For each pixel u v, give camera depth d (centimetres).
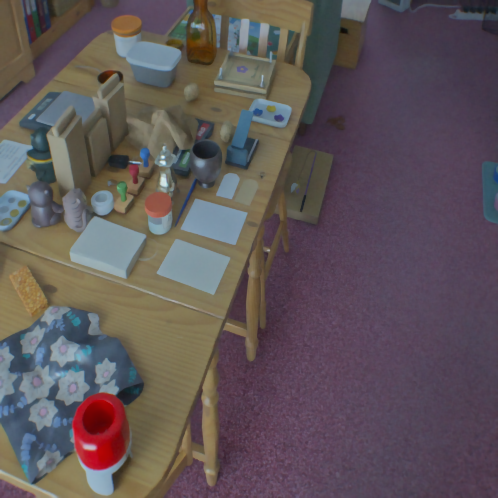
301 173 270.7
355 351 205.1
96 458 81.7
